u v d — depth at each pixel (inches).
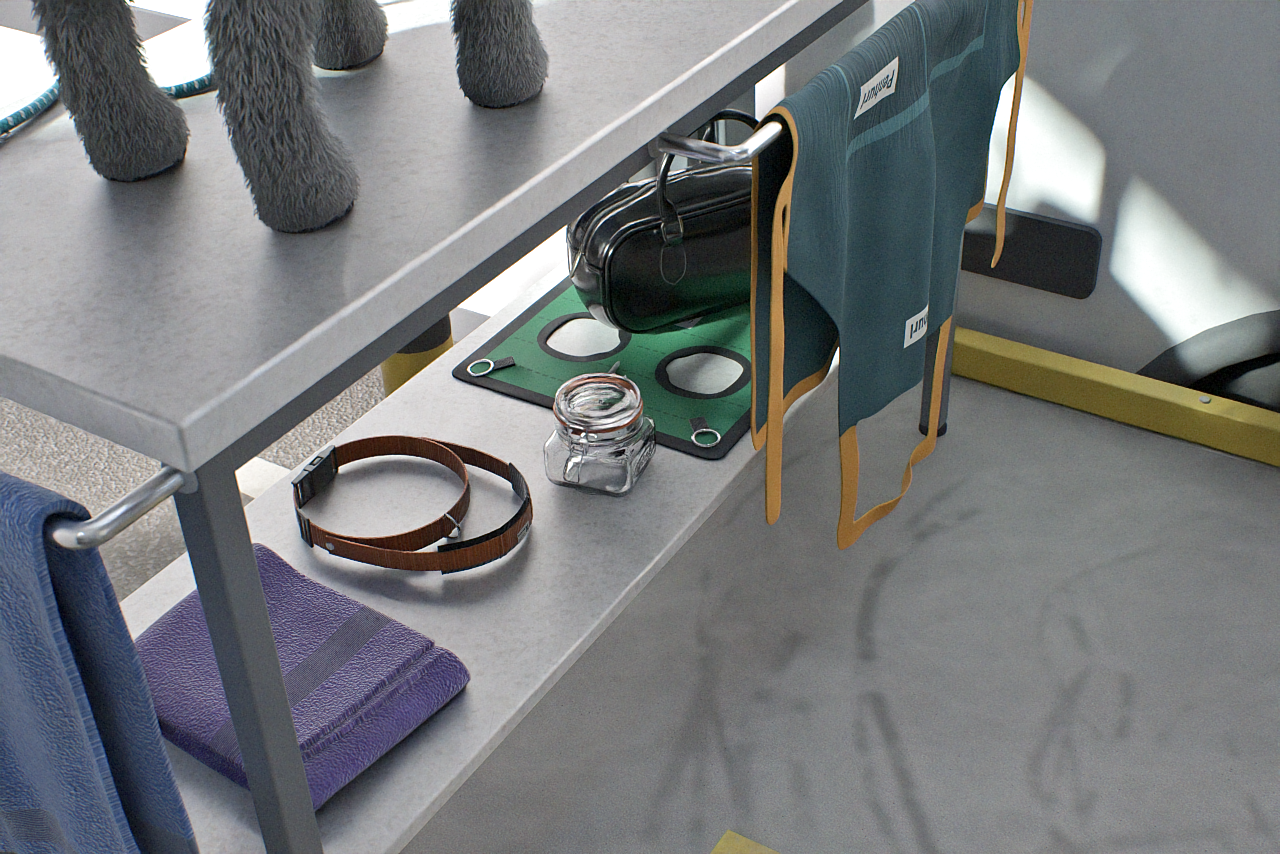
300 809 44.76
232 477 38.30
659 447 67.28
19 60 131.48
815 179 54.58
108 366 37.24
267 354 37.43
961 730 69.37
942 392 85.52
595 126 47.22
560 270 79.96
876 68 56.13
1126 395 86.53
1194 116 80.36
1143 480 83.42
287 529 63.59
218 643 40.90
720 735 69.63
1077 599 76.04
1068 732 69.06
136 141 44.27
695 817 65.91
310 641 56.36
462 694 55.65
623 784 67.51
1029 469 84.55
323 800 50.93
